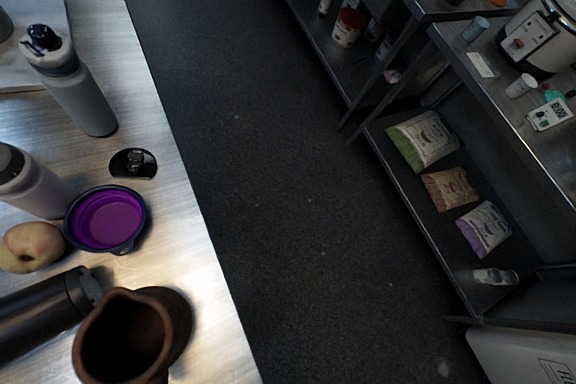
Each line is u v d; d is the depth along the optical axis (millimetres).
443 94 1762
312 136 1795
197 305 486
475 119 1700
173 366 443
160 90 1618
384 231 1657
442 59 1767
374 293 1483
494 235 1427
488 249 1408
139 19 1785
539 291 1467
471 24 1010
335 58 1773
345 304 1416
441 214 1498
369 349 1360
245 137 1651
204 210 1409
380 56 1851
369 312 1434
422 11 1053
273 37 2069
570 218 842
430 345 1454
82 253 470
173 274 495
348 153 1821
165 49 1747
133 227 505
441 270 1658
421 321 1494
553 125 894
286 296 1352
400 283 1549
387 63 1323
